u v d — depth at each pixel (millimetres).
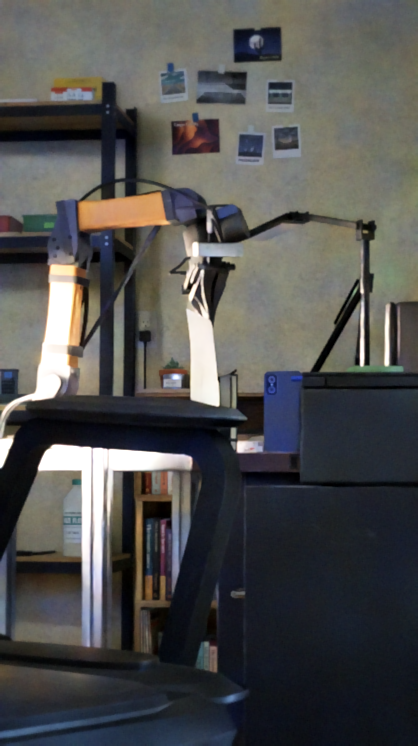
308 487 2616
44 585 5271
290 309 5216
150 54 5326
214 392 3239
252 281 5237
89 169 5331
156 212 3301
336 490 2609
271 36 5274
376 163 5206
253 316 5230
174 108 5305
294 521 2615
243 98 5275
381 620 2588
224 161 5272
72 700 1270
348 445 2623
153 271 5282
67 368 3326
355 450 2621
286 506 2618
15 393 5020
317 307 5204
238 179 5263
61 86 5204
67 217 3332
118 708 1286
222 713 1383
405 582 2586
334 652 2595
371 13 5236
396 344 3074
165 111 5308
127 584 5213
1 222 5008
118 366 5279
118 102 5331
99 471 3080
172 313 5266
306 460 2631
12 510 1691
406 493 2594
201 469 1531
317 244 5216
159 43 5324
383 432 2617
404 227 5182
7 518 1692
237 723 3062
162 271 5278
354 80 5231
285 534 2616
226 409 1526
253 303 5233
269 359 5215
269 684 2605
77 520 4949
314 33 5257
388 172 5199
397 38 5220
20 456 1675
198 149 5285
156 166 5302
